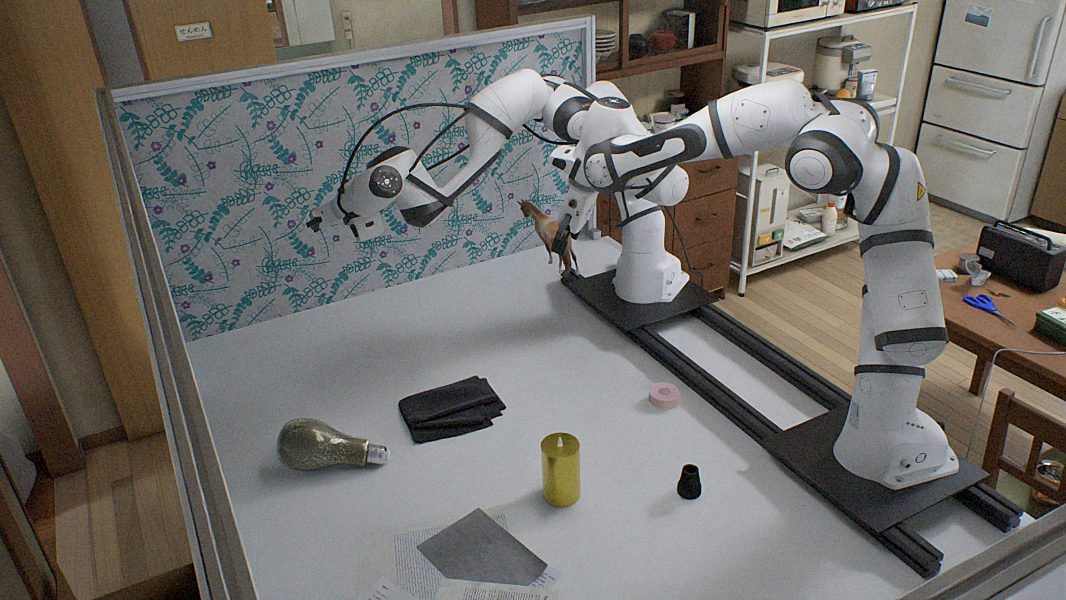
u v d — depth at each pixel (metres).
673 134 1.435
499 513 1.577
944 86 4.639
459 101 2.265
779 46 4.112
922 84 4.748
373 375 2.011
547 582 1.430
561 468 1.538
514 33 2.232
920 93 4.772
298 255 2.233
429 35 5.112
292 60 2.002
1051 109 4.323
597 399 1.884
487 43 2.202
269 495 1.656
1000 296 2.618
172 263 2.083
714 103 1.425
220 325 2.212
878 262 1.362
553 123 1.786
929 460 1.552
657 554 1.474
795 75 3.653
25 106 2.644
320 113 2.099
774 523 1.526
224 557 0.613
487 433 1.795
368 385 1.975
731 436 1.748
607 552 1.483
